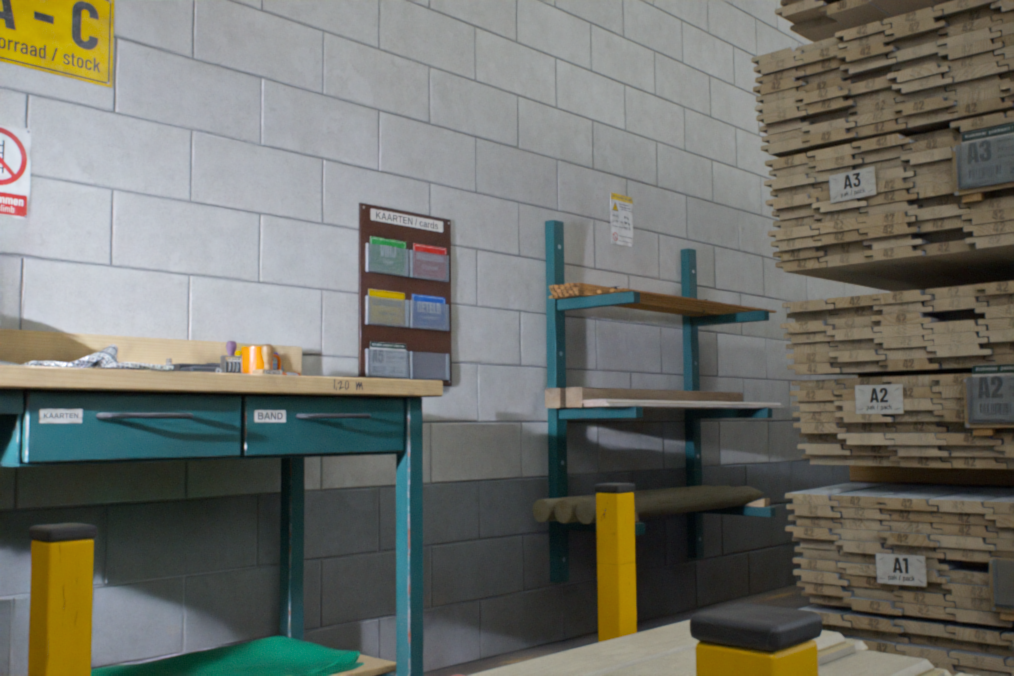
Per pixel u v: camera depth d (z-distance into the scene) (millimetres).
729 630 448
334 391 2371
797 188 2323
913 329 2132
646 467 4283
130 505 2655
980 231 2041
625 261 4272
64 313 2564
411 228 3405
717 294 4771
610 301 3697
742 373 4886
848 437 2213
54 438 1942
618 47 4335
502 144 3780
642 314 4334
